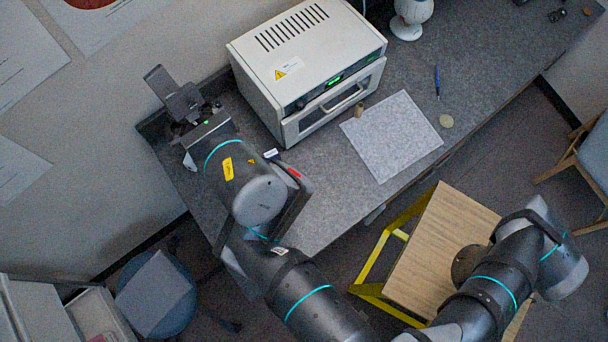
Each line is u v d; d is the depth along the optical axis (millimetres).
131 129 1005
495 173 1981
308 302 542
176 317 1245
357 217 1029
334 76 895
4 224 875
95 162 1000
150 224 1632
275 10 994
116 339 1496
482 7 1294
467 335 440
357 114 1093
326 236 1011
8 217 868
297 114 915
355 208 1037
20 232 961
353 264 1820
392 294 956
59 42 605
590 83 1768
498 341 459
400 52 1207
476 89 1169
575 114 2002
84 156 942
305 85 875
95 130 895
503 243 584
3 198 798
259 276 602
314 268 606
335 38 922
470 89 1168
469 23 1263
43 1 511
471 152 2019
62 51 626
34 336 913
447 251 994
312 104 924
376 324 1724
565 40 1265
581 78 1811
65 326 1106
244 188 541
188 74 985
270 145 1094
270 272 591
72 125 815
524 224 598
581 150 1525
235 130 646
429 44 1222
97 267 1602
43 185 894
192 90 655
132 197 1322
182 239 1847
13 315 909
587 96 1838
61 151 853
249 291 961
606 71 1624
